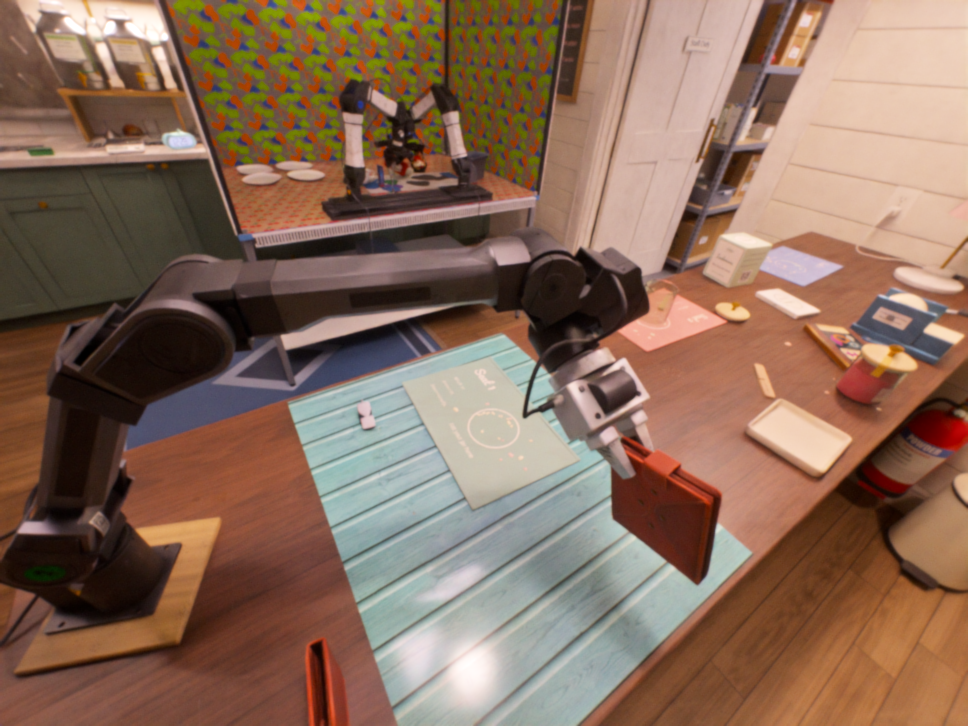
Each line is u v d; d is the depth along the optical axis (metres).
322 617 0.449
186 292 0.263
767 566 1.447
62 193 2.057
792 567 1.450
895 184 1.411
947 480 1.524
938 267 1.313
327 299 0.287
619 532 0.546
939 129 1.296
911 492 1.616
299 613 0.451
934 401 1.412
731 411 0.755
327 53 2.246
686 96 2.471
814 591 1.388
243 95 2.155
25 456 1.644
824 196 1.580
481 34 2.238
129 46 2.127
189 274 0.281
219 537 0.514
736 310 1.039
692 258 3.462
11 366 2.061
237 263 0.294
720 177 2.921
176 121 2.565
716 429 0.715
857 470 1.647
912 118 1.336
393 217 1.796
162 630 0.424
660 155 2.643
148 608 0.435
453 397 0.735
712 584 0.499
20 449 1.669
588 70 2.303
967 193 1.286
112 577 0.403
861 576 1.440
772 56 2.495
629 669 0.425
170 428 1.792
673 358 0.881
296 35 2.136
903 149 1.372
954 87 1.251
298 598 0.463
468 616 0.455
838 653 1.246
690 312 1.043
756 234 1.817
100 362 0.255
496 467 0.616
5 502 1.485
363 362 2.236
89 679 0.398
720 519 0.573
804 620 1.314
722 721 1.101
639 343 0.915
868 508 1.667
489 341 0.890
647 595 0.484
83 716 0.377
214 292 0.262
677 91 2.422
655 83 2.306
